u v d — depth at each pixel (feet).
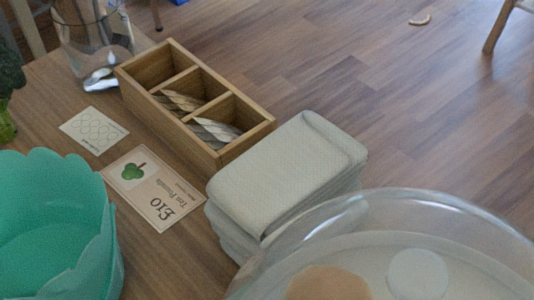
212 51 8.008
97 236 1.967
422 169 6.443
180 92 2.745
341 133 2.243
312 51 7.847
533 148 6.510
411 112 7.000
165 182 2.606
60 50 3.272
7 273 2.357
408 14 8.192
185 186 2.583
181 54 2.826
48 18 8.795
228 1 8.717
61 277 1.872
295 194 2.039
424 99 7.120
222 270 2.305
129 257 2.376
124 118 2.889
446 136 6.719
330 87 7.380
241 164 2.156
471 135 6.699
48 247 2.420
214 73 2.695
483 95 7.086
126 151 2.748
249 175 2.119
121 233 2.454
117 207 2.543
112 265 2.110
